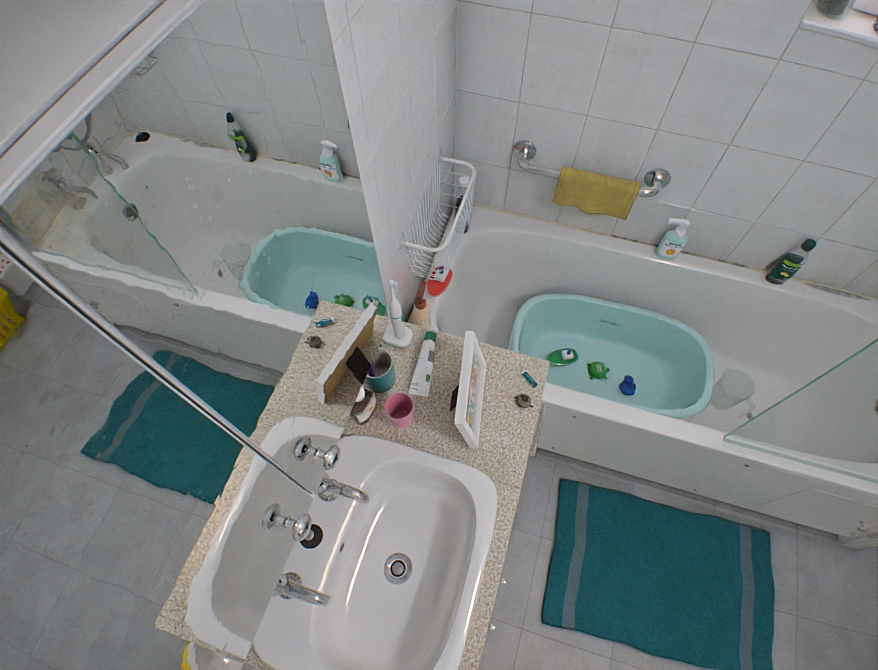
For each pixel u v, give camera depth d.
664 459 1.604
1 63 0.244
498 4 1.218
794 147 1.297
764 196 1.451
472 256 1.850
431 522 1.151
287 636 0.911
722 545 1.772
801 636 1.633
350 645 1.019
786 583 1.715
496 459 1.087
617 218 1.696
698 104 1.280
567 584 1.711
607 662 1.605
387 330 1.227
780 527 1.807
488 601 0.954
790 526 1.809
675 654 1.604
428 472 1.095
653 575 1.726
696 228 1.630
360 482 1.048
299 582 0.947
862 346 1.663
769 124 1.266
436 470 1.070
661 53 1.201
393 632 1.043
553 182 1.645
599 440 1.632
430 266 1.700
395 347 1.222
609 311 1.886
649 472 1.750
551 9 1.191
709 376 1.719
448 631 0.950
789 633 1.639
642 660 1.607
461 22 1.284
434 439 1.109
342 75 0.772
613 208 1.548
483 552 0.981
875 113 1.154
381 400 1.154
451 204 1.823
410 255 1.450
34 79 0.236
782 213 1.481
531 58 1.310
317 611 0.956
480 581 0.960
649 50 1.204
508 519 1.027
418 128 1.210
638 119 1.366
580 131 1.452
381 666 0.990
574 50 1.259
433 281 1.628
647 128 1.382
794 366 1.883
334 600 1.042
